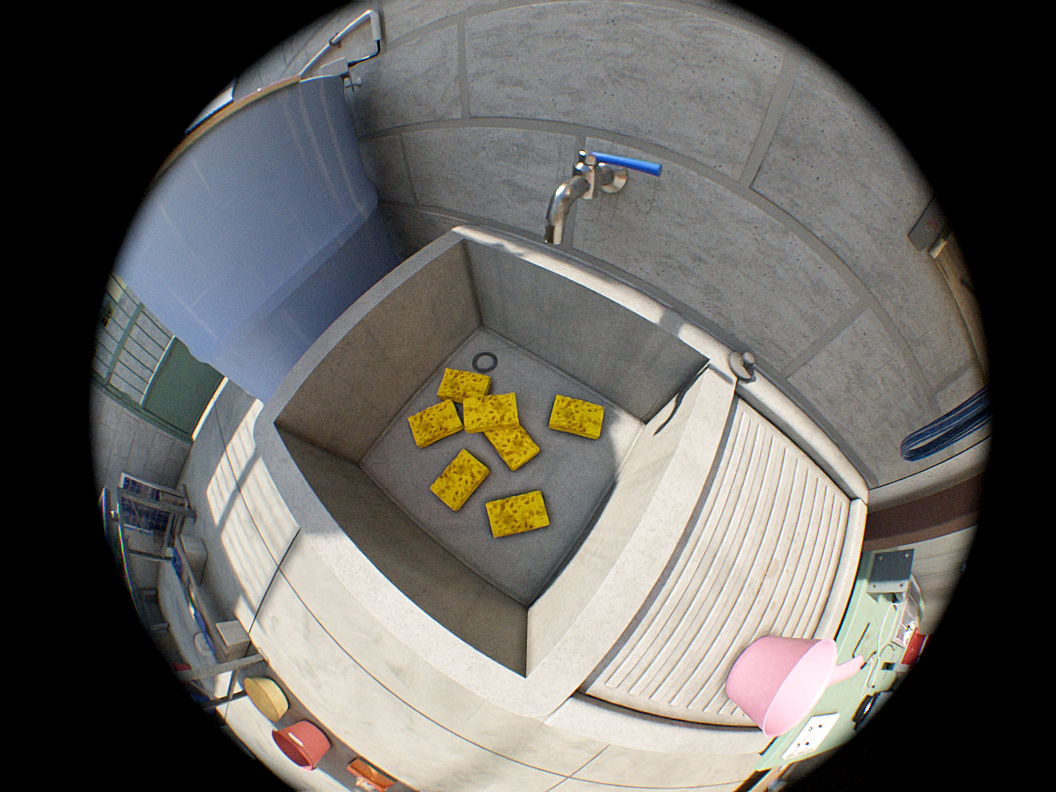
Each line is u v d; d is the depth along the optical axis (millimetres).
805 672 113
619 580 222
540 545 466
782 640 157
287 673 505
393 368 468
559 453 538
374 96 208
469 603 291
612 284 376
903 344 112
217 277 155
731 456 302
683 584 238
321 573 808
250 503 873
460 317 564
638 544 237
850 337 181
